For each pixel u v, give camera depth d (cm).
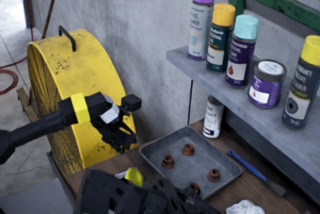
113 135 94.1
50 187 122.1
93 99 84.5
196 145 133.2
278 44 110.7
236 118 138.8
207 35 104.6
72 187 114.6
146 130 222.3
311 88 76.3
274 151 125.5
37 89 207.4
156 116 203.7
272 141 84.1
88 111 83.2
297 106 80.1
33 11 400.6
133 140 91.1
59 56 163.4
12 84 314.5
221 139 137.1
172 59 111.5
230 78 97.0
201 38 104.4
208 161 126.8
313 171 75.2
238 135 144.2
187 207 47.6
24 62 349.3
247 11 117.5
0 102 294.1
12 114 281.9
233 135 147.1
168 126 195.0
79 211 43.1
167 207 48.8
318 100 95.3
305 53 73.4
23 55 360.8
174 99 179.8
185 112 174.7
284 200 113.6
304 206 111.5
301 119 82.0
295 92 79.0
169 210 47.3
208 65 103.5
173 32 160.9
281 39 108.9
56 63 160.0
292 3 95.1
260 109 90.7
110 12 212.6
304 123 83.4
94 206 44.5
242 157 129.5
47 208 114.7
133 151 129.8
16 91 291.0
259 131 87.1
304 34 100.5
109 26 220.5
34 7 390.1
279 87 87.3
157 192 50.2
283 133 83.4
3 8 468.3
